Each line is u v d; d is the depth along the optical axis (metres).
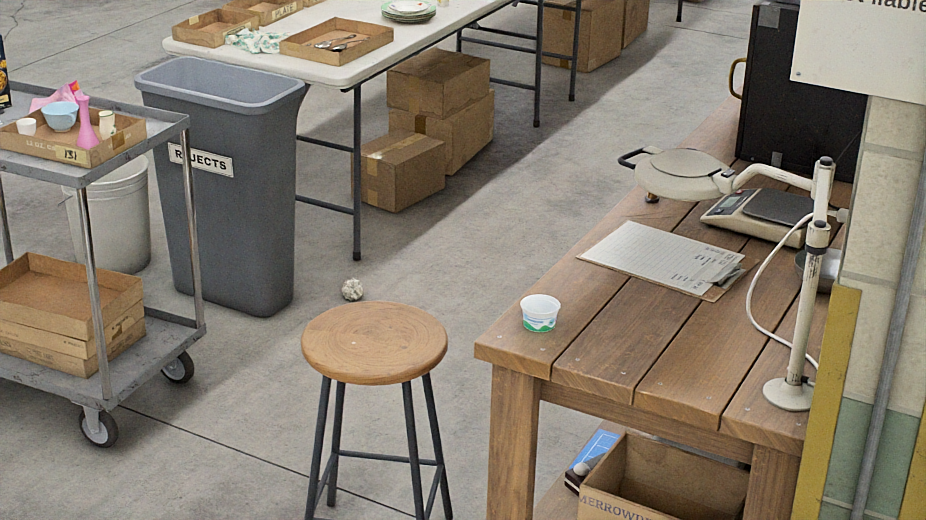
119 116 3.356
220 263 4.118
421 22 4.555
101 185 4.184
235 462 3.452
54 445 3.506
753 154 3.143
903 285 1.812
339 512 3.270
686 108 5.897
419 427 3.611
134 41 6.682
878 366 1.907
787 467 2.175
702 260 2.674
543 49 6.408
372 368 2.738
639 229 2.801
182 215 4.109
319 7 4.707
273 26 4.494
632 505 2.516
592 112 5.833
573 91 5.934
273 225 4.005
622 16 6.458
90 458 3.457
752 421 2.159
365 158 4.848
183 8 7.223
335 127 5.629
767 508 2.228
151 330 3.730
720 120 3.408
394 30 4.467
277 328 4.087
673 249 2.717
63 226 4.722
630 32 6.710
